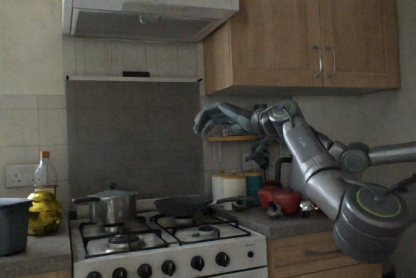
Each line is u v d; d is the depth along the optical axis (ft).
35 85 5.290
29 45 5.283
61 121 5.364
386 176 6.687
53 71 5.379
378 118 6.817
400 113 6.375
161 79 5.770
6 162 5.103
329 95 6.923
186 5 4.442
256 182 5.700
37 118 5.257
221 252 3.992
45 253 3.517
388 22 6.205
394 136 6.503
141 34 5.545
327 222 4.459
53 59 5.385
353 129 7.190
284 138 2.835
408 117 6.232
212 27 5.328
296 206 4.760
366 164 4.810
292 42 5.576
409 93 6.201
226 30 5.311
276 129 3.018
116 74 5.657
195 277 3.902
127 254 3.708
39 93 5.304
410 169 6.225
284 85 5.470
